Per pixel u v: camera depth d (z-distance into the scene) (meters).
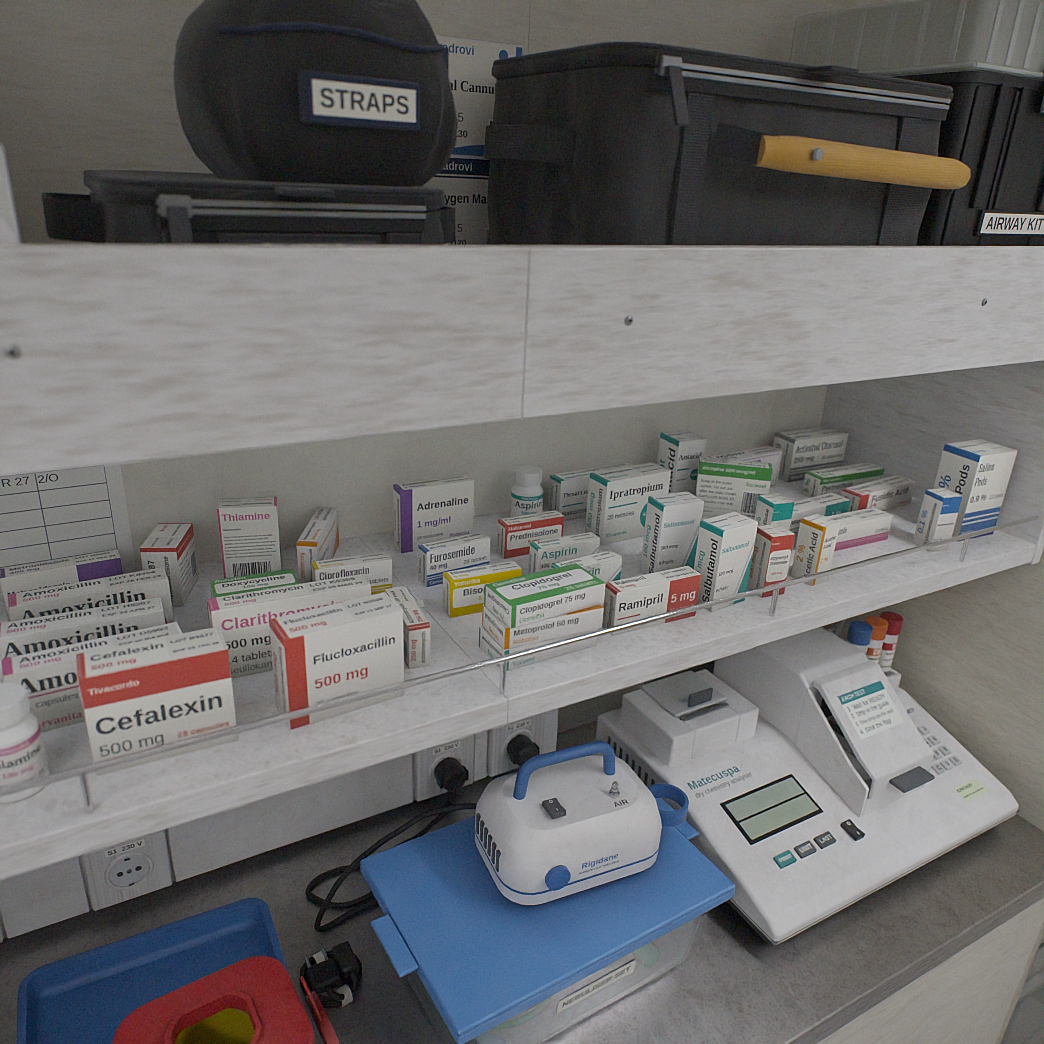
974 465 1.038
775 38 1.050
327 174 0.584
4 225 0.445
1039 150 0.891
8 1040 0.816
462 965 0.782
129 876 0.940
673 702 1.123
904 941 0.973
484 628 0.774
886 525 1.059
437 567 0.889
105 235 0.553
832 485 1.195
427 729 0.677
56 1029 0.825
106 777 0.599
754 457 1.188
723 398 1.223
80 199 0.625
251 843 1.015
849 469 1.221
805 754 1.127
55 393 0.456
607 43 0.601
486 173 0.825
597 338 0.620
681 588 0.836
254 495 0.922
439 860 0.898
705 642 0.814
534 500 1.029
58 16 0.694
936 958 0.974
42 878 0.895
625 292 0.618
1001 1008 1.222
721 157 0.658
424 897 0.852
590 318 0.611
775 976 0.922
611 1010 0.875
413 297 0.537
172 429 0.493
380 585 0.860
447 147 0.625
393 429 0.564
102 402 0.469
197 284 0.471
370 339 0.533
